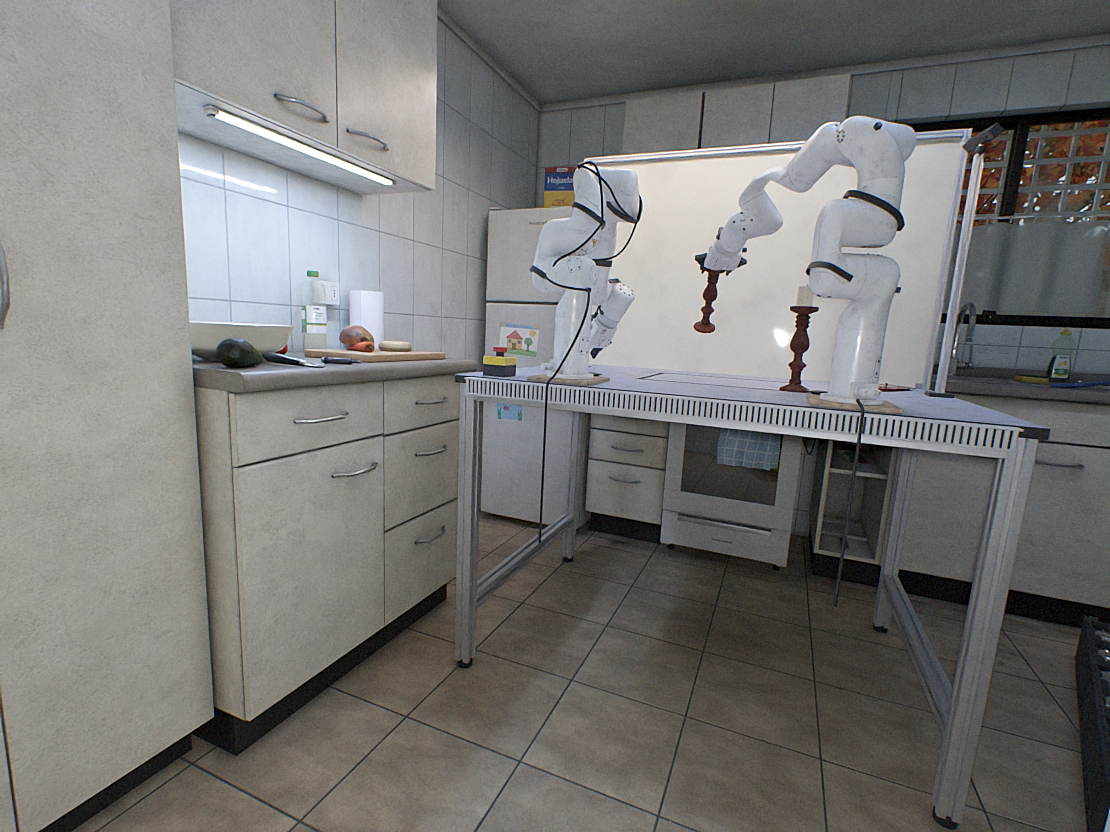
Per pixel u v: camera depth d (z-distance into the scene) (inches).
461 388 57.72
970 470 80.09
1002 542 41.21
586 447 104.45
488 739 52.19
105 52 35.32
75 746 38.12
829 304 74.42
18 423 33.32
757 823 44.59
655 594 83.25
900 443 42.60
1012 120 92.24
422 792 45.90
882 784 49.24
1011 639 75.46
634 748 51.99
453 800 45.28
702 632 73.15
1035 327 92.51
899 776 50.26
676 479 96.05
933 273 69.38
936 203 68.29
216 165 56.66
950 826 44.93
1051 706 61.44
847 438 44.01
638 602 80.47
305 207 67.34
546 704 57.48
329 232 71.21
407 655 64.73
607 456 102.43
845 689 62.66
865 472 86.80
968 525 81.11
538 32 91.84
